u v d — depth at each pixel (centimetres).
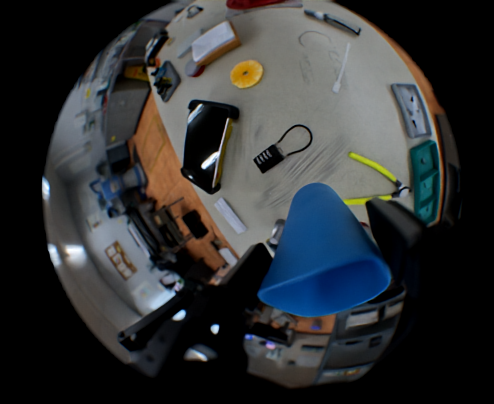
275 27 10.0
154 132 163.4
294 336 316.7
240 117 24.5
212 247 219.6
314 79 15.0
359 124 15.3
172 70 22.2
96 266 127.3
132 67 60.1
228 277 5.1
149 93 129.7
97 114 80.5
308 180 24.4
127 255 232.3
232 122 25.7
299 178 25.1
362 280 5.2
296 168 24.5
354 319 64.5
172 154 161.8
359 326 56.5
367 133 15.2
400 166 13.4
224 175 33.0
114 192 173.1
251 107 22.5
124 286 180.7
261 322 204.0
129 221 134.5
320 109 17.5
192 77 23.3
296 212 8.6
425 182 9.5
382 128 13.0
